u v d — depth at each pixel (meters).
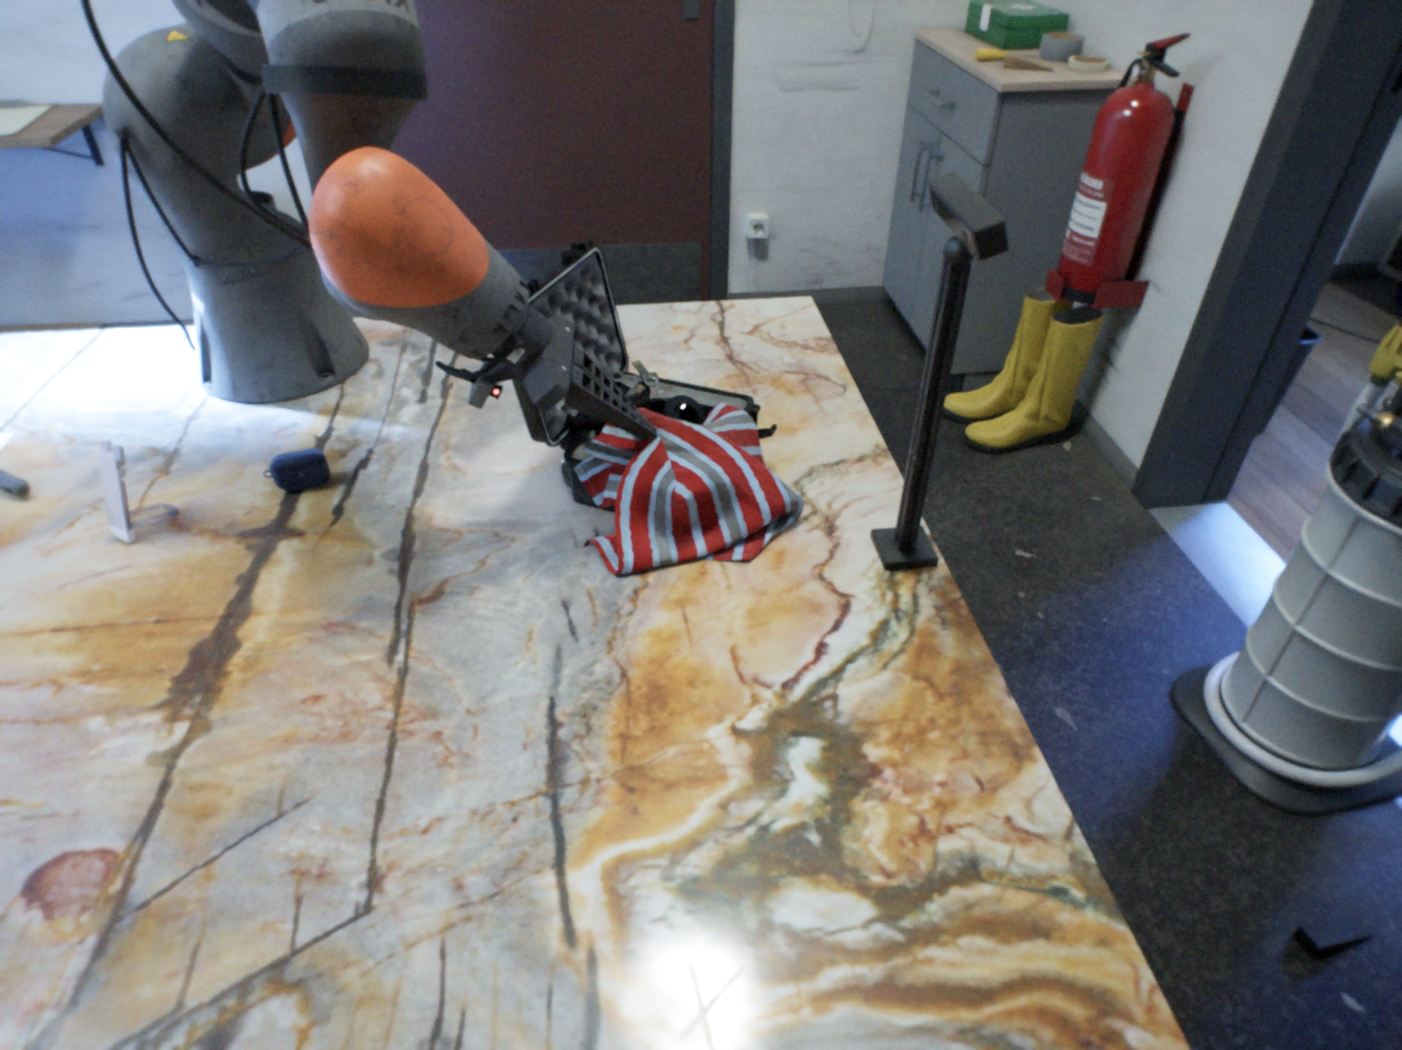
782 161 2.833
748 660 0.866
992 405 2.514
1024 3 2.500
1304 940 1.355
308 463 1.062
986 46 2.433
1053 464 2.376
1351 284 3.290
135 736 0.795
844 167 2.866
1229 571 2.036
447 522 1.036
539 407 0.892
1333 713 1.479
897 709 0.819
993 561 2.067
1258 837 1.508
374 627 0.902
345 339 1.295
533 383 0.890
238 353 1.217
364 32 0.763
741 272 3.044
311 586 0.950
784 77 2.682
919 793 0.748
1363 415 1.339
